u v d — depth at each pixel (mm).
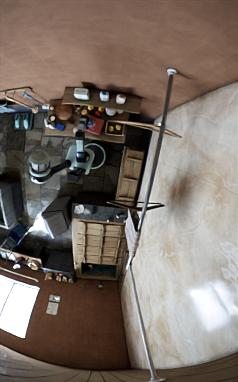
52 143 2050
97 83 827
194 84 594
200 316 449
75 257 2289
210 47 259
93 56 476
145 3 125
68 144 2100
